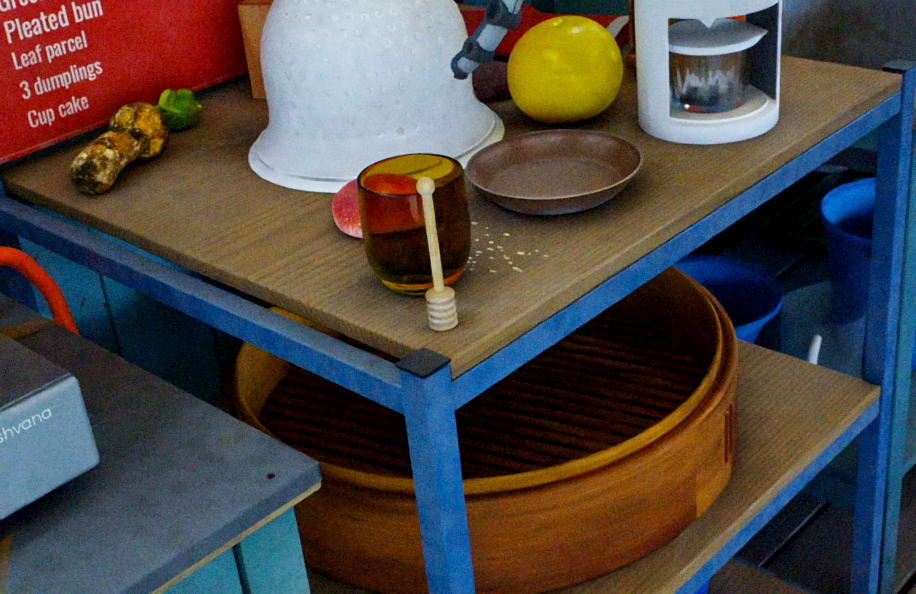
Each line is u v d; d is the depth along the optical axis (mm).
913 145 1456
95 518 814
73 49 1220
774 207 2672
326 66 1074
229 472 846
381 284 937
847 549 1908
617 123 1184
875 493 1468
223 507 812
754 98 1160
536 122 1206
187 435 890
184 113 1260
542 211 1006
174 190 1138
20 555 787
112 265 1065
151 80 1293
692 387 1375
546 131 1114
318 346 897
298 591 898
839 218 1996
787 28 1846
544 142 1114
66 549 788
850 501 1735
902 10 1830
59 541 796
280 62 1099
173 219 1080
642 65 1130
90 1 1220
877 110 1211
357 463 1306
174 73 1312
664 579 1153
